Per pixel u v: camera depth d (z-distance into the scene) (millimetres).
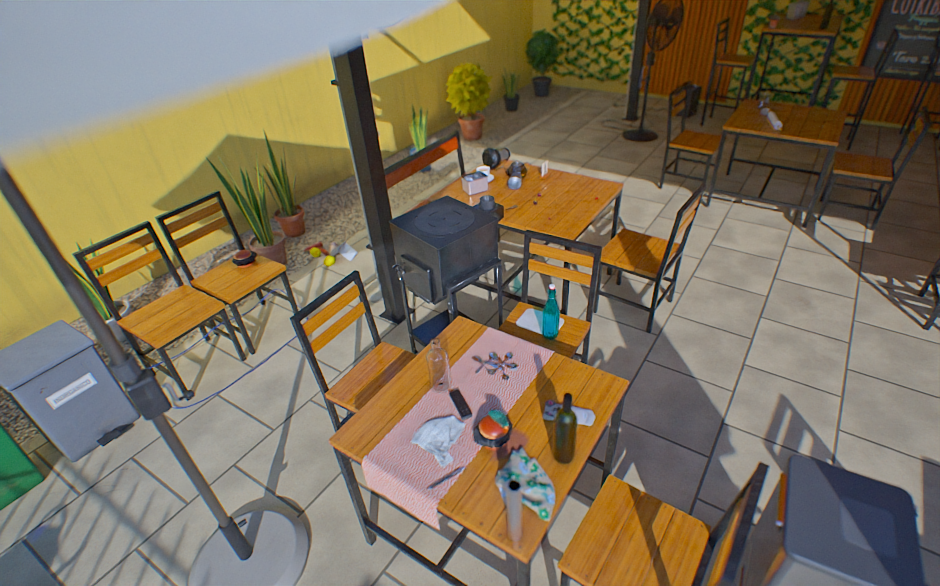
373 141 2802
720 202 4624
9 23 380
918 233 4079
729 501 2354
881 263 3777
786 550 1337
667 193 4807
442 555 2215
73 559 2272
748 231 4210
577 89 7565
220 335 3446
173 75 404
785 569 1367
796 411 2742
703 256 3948
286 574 2113
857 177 3992
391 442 1818
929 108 5591
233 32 495
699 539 1770
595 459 2360
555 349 2550
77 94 346
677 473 2479
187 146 3928
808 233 4147
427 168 5425
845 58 5778
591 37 7125
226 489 2516
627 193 4841
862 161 4132
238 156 4298
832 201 4180
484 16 6494
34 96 329
